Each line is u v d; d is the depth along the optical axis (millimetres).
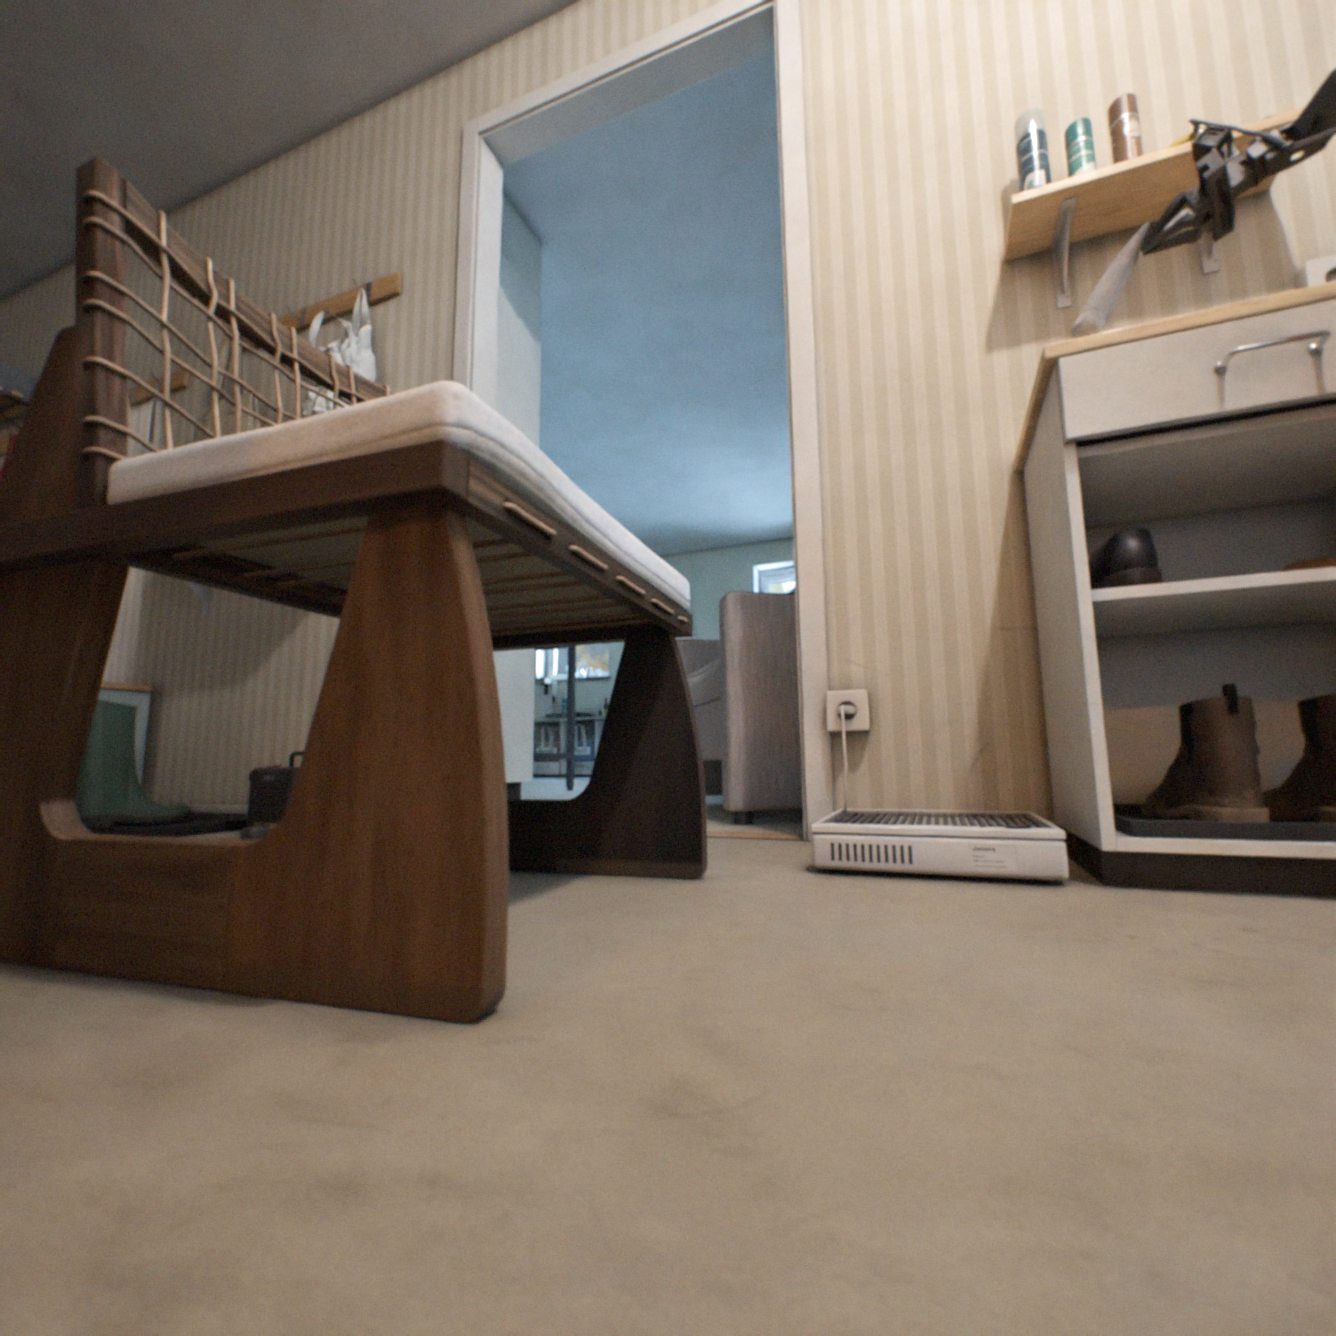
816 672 1330
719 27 1634
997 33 1363
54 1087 345
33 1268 220
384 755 466
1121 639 1128
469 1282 212
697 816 917
